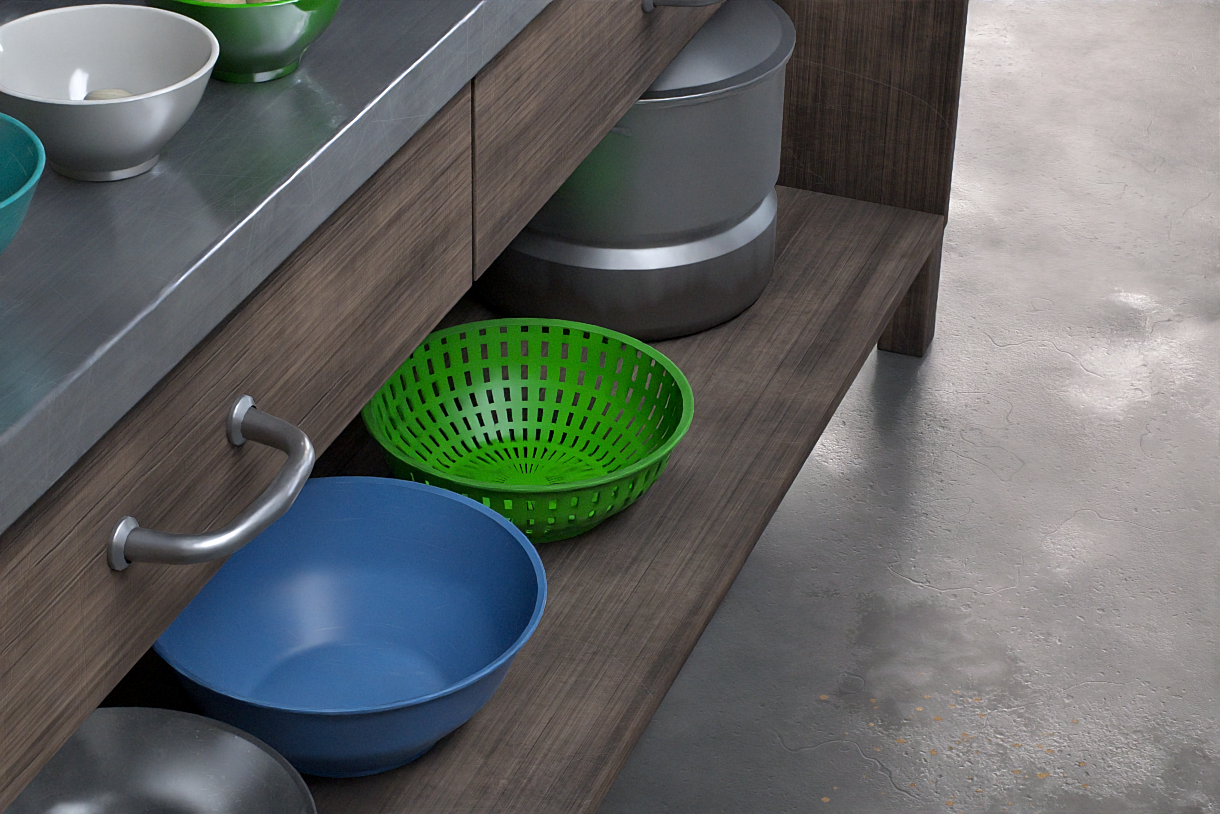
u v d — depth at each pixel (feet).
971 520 7.666
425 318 4.201
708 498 6.899
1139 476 7.883
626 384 7.033
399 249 4.045
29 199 3.163
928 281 8.296
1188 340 8.570
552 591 6.536
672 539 6.738
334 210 3.696
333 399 3.924
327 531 6.313
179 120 3.472
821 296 7.817
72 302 3.241
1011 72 10.289
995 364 8.414
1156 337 8.581
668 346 7.552
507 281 7.554
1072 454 7.977
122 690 6.166
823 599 7.321
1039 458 7.954
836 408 7.389
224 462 3.618
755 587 7.361
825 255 8.031
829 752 6.761
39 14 3.593
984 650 7.140
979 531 7.619
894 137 8.203
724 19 7.335
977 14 10.757
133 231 3.399
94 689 3.393
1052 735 6.839
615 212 7.307
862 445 7.993
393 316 4.076
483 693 5.797
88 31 3.621
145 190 3.495
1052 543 7.576
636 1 4.861
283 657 6.242
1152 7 10.858
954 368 8.387
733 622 7.221
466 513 6.235
